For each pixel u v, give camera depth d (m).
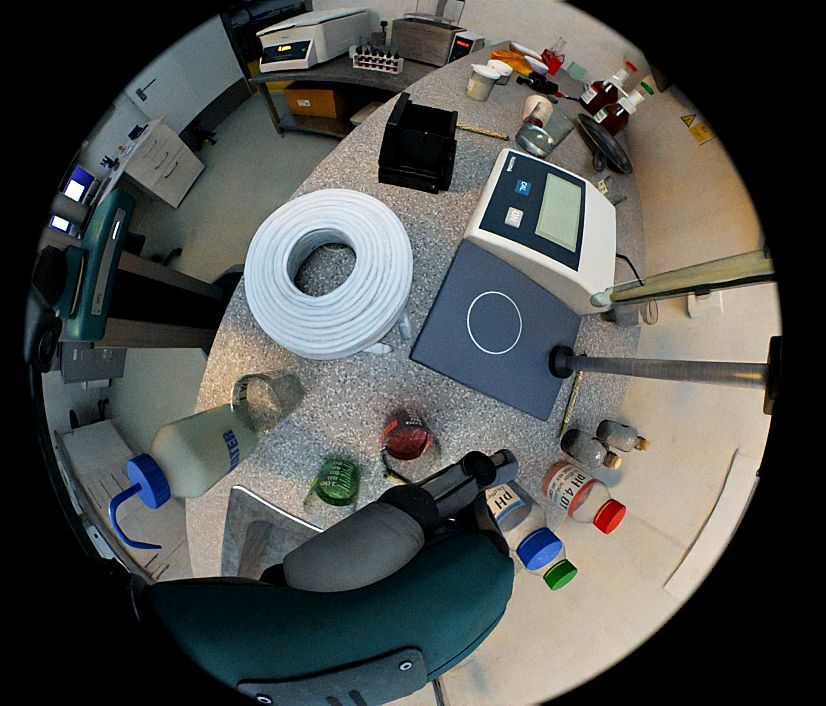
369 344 0.220
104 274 0.149
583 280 0.197
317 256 0.243
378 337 0.220
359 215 0.193
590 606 0.109
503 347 0.241
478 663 0.134
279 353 0.240
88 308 0.123
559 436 0.271
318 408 0.243
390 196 0.250
